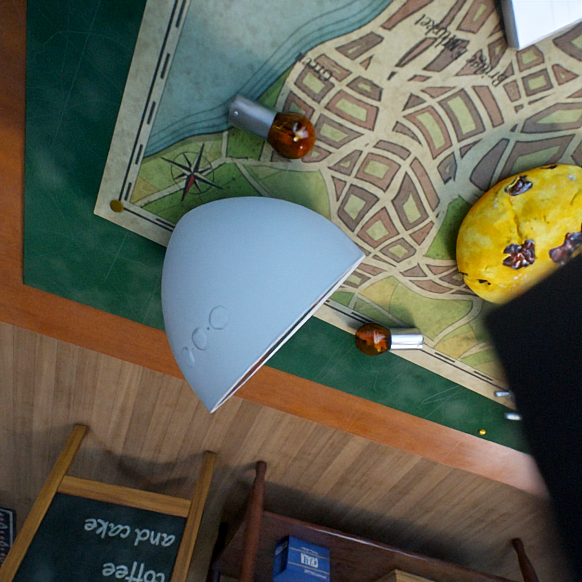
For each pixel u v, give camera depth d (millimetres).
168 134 219
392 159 218
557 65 188
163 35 194
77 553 1153
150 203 243
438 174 220
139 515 1246
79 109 216
